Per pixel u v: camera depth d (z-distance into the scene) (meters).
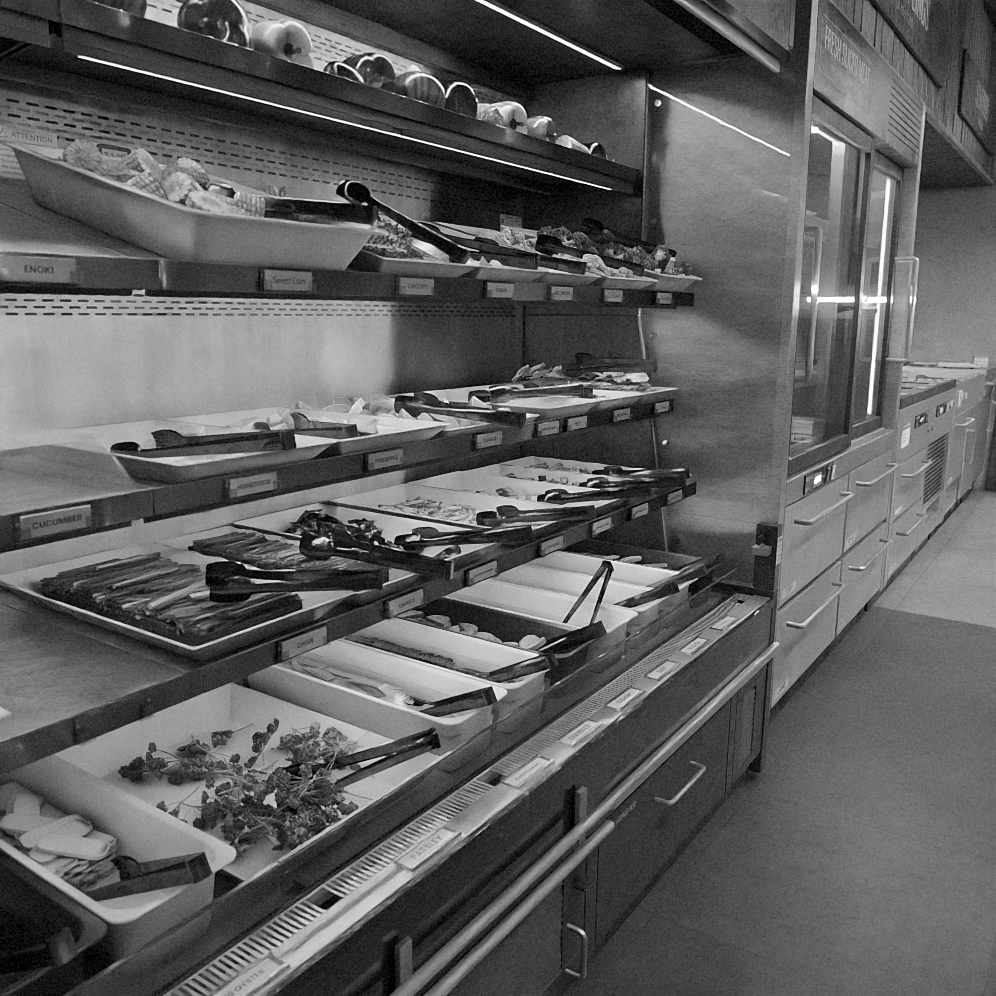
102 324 1.511
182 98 1.468
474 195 2.321
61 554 1.498
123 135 1.548
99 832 1.165
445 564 1.392
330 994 1.021
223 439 1.206
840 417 2.959
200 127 1.623
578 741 1.496
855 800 2.289
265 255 1.130
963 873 1.986
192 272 1.051
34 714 0.986
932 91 4.123
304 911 1.101
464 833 1.237
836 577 2.969
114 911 0.935
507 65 2.254
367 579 1.313
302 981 0.970
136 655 1.160
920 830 2.155
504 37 2.025
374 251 1.308
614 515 1.975
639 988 1.641
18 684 1.065
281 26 1.376
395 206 2.075
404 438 1.462
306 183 1.846
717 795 2.112
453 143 1.696
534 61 2.216
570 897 1.517
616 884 1.675
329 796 1.228
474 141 1.748
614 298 1.914
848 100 2.446
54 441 1.389
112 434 1.470
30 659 1.142
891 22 3.282
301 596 1.338
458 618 1.953
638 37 2.015
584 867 1.549
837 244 2.834
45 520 0.976
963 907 1.870
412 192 2.122
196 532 1.720
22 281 0.887
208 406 1.710
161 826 1.109
